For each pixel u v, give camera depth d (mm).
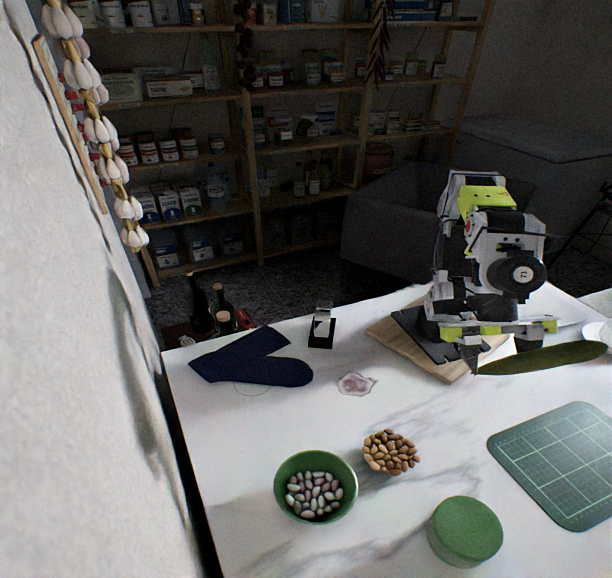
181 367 810
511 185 2083
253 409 727
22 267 226
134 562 245
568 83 2555
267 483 616
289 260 2699
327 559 532
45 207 338
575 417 711
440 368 787
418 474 628
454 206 733
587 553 539
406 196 2133
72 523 175
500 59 2639
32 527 141
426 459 648
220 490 607
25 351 189
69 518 174
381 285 2464
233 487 611
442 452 658
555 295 981
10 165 274
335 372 799
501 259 531
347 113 2485
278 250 2662
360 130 2274
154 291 2411
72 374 251
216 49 1992
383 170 2538
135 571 241
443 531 504
